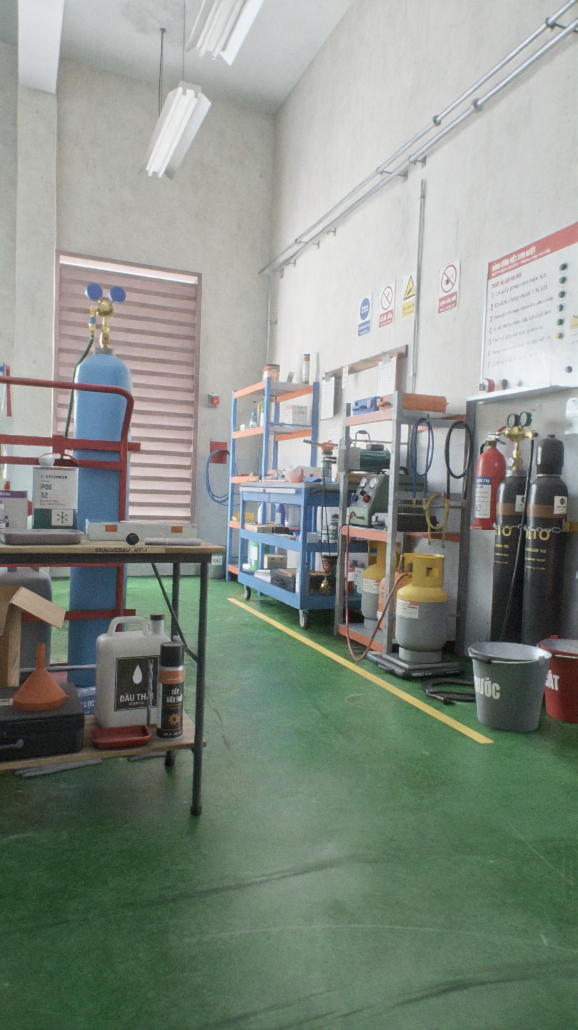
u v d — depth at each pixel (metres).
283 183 6.204
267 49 5.538
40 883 1.429
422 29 4.112
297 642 3.717
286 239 6.105
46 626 2.722
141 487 6.081
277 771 2.016
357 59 4.891
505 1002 1.150
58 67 5.775
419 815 1.780
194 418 6.140
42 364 5.609
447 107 3.847
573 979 1.213
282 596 4.256
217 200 6.299
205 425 6.352
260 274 6.182
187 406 6.142
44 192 5.561
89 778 1.928
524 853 1.618
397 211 4.320
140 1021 1.080
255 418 6.524
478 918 1.366
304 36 5.368
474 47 3.638
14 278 5.719
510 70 3.366
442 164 3.875
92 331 2.761
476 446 3.521
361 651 3.565
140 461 6.067
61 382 2.421
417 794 1.902
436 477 3.847
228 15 3.772
